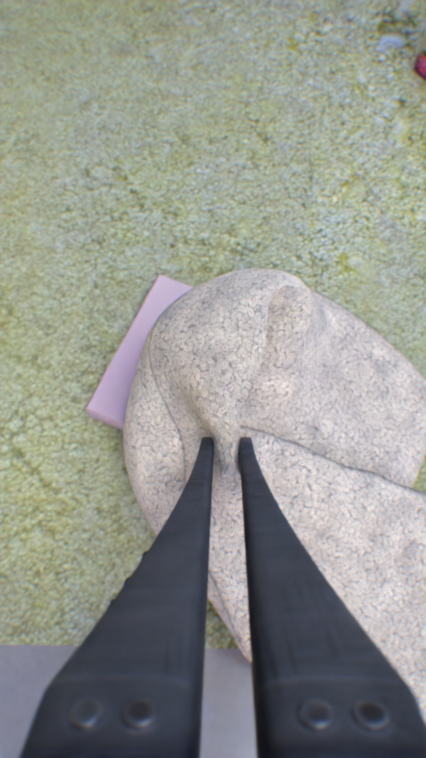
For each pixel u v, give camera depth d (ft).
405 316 0.922
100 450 0.798
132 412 0.653
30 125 1.037
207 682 0.695
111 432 0.810
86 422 0.813
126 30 1.160
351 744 0.223
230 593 0.609
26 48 1.119
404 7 1.250
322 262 0.955
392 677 0.257
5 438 0.796
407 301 0.934
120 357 0.815
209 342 0.571
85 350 0.860
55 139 1.028
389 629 0.690
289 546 0.370
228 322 0.572
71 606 0.713
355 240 0.978
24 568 0.728
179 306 0.624
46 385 0.832
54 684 0.256
